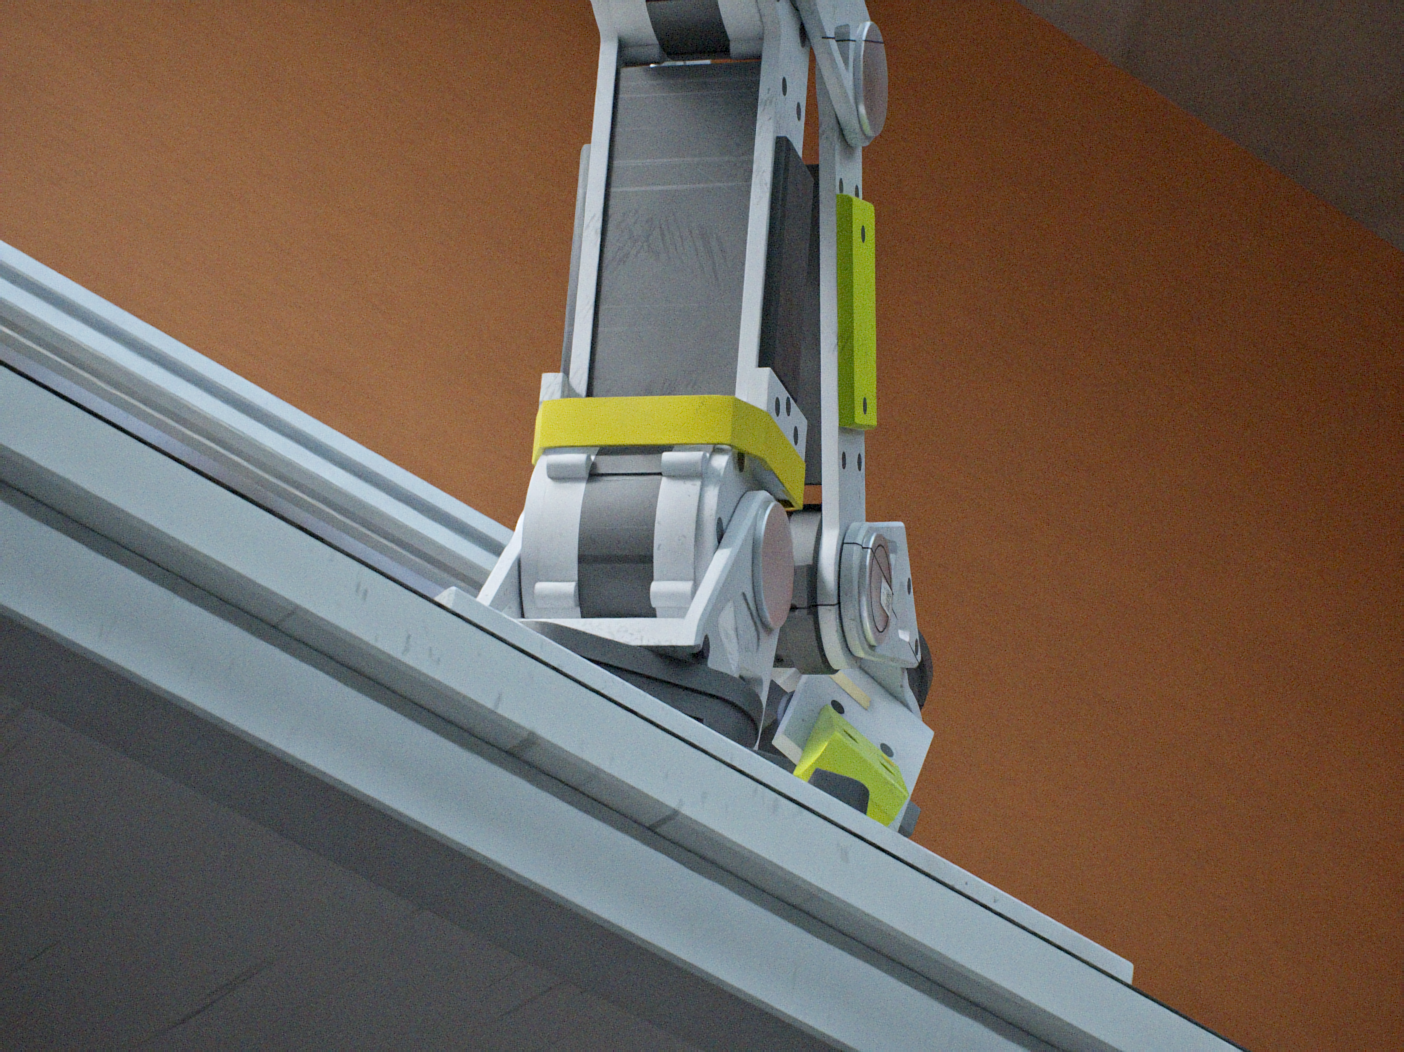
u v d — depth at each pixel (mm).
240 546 913
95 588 894
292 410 2309
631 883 958
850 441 1326
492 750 949
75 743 983
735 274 1214
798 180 1237
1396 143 4435
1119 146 4341
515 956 1037
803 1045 982
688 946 961
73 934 1067
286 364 3456
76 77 3457
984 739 3784
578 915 946
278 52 3621
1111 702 3919
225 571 908
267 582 914
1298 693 4104
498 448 3566
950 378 3991
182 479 911
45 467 887
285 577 918
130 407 2273
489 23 3811
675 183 1231
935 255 4064
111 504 895
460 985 1055
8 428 885
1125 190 4311
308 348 3480
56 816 1015
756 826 980
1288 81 4380
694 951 962
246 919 1044
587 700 962
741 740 1108
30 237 3345
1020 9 4343
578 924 950
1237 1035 3814
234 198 3507
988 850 3719
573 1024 1063
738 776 983
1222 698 4026
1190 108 4442
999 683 3832
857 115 1312
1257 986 3863
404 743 932
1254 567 4154
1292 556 4201
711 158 1230
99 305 2250
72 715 908
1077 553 3990
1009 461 3989
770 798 987
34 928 1068
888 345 3956
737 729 1107
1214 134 4460
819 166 1311
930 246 4066
